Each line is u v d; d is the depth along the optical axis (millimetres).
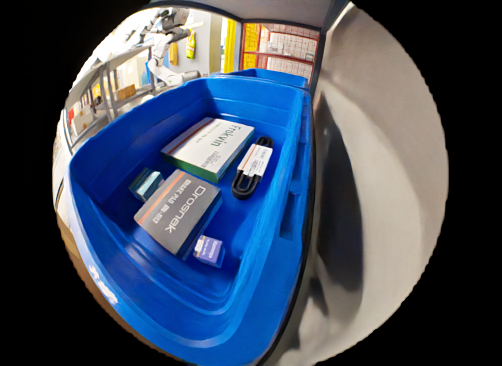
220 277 208
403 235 73
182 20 692
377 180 157
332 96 531
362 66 213
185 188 277
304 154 160
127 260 104
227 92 482
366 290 86
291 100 427
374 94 177
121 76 2815
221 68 4497
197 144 401
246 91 458
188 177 298
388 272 69
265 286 60
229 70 2007
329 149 459
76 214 58
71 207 58
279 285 60
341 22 288
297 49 1531
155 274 128
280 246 76
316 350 58
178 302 91
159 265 180
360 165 222
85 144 148
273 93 433
